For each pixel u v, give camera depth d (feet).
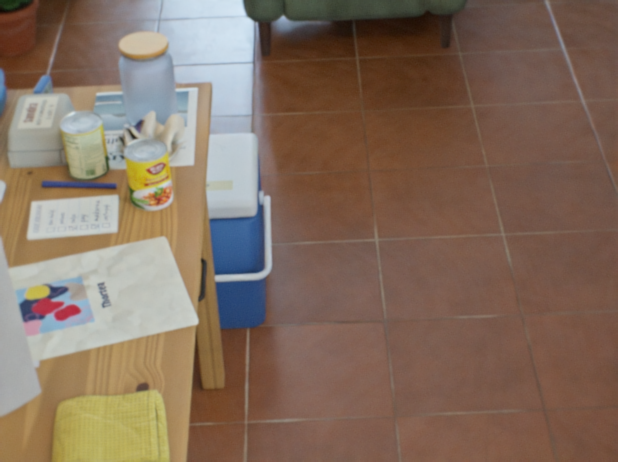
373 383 9.984
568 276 10.937
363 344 10.347
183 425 6.144
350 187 12.109
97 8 15.255
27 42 14.370
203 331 9.661
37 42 14.634
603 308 10.589
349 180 12.202
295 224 11.675
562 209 11.705
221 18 14.933
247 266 10.189
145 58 7.994
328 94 13.478
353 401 9.834
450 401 9.795
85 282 7.037
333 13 13.715
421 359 10.181
